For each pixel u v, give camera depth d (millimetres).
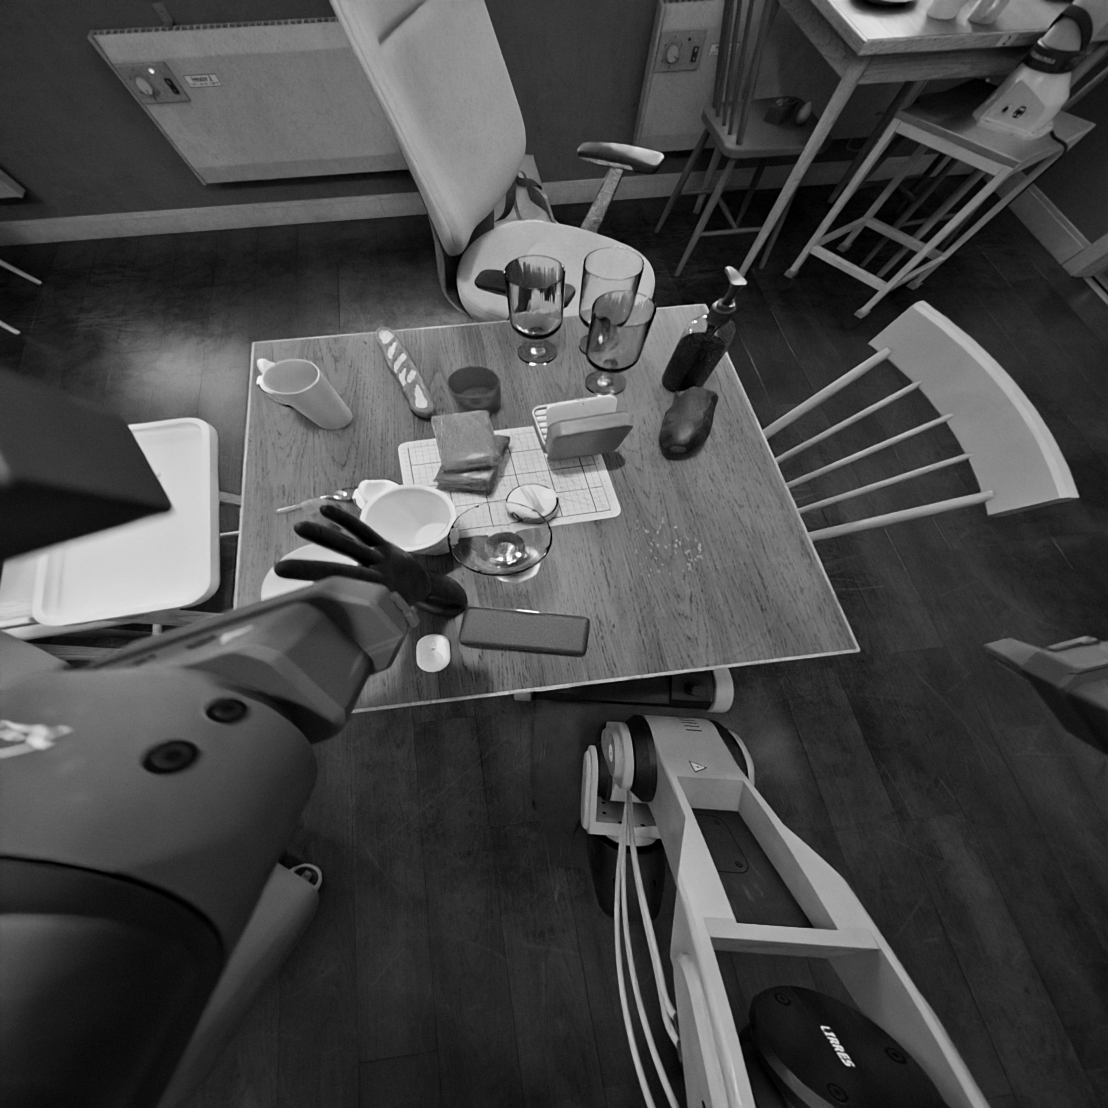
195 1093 521
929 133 1065
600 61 1375
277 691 105
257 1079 856
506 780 1046
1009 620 1187
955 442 1396
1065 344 1545
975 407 482
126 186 1577
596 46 1338
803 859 345
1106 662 222
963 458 501
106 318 1592
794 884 344
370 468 535
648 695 941
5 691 69
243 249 1727
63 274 1676
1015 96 988
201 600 481
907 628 1178
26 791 53
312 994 903
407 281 1661
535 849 995
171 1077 51
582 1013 892
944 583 1224
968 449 497
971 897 962
